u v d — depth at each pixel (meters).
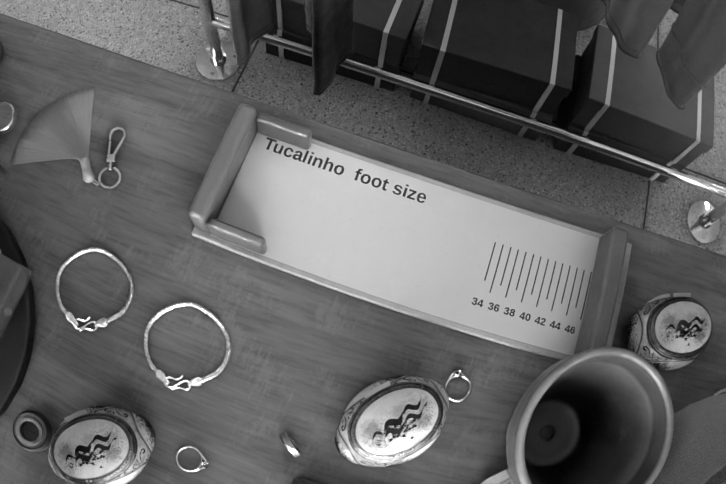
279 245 0.448
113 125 0.509
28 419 0.379
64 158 0.493
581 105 1.142
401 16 1.193
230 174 0.456
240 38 0.756
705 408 0.316
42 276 0.444
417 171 0.481
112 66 0.538
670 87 0.548
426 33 1.171
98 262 0.450
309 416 0.390
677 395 0.372
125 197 0.477
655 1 0.527
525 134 1.287
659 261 0.430
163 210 0.471
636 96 1.089
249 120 0.465
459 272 0.432
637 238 0.442
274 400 0.397
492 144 1.295
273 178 0.475
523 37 1.163
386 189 0.468
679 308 0.368
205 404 0.396
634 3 0.570
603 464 0.315
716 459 0.271
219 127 0.505
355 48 1.271
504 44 1.155
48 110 0.517
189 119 0.510
